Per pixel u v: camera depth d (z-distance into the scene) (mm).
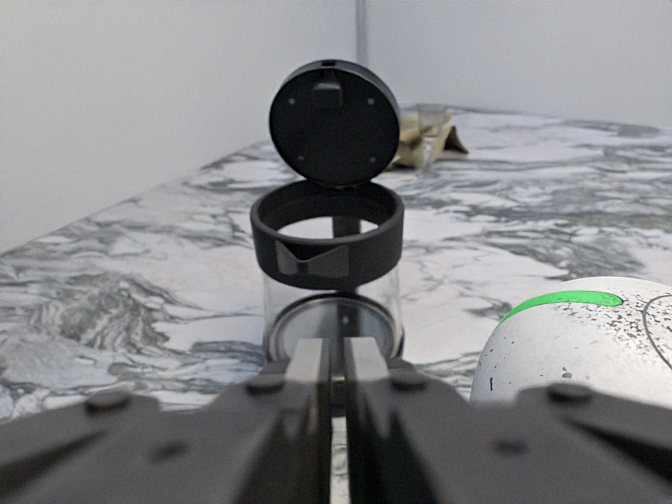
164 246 712
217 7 940
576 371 130
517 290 573
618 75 1104
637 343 129
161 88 878
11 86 669
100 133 799
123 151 844
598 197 789
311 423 61
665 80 1060
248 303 576
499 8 1175
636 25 1043
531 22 1151
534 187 836
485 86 1279
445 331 515
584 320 140
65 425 50
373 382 64
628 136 1055
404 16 1312
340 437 403
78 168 782
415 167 936
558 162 936
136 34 809
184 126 945
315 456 62
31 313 579
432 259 644
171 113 911
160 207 837
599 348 131
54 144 739
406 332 516
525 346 145
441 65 1318
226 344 513
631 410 51
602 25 1077
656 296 145
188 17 889
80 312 576
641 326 133
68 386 470
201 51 934
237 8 984
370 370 74
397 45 1360
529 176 881
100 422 51
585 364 130
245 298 586
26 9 661
